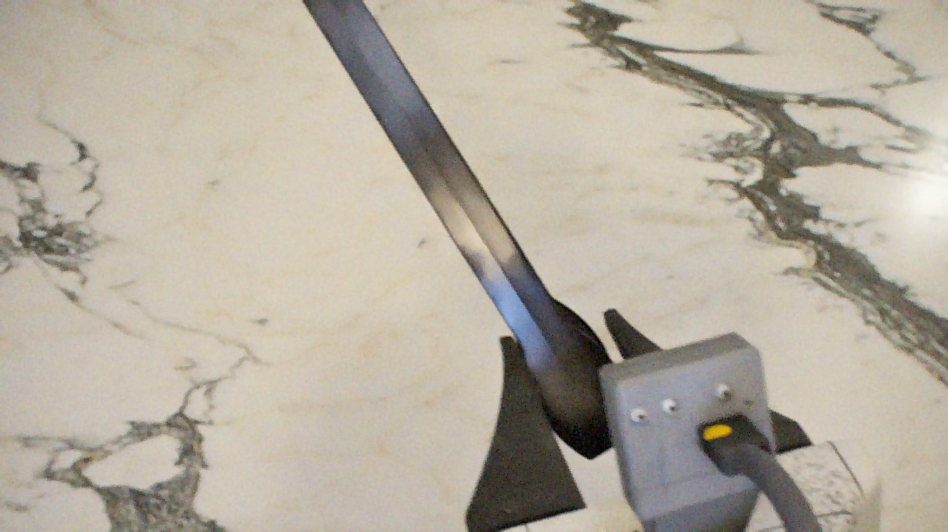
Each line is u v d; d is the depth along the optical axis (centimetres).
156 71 89.5
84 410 75.4
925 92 85.8
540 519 39.8
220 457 73.4
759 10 90.3
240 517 71.4
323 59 89.4
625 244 80.1
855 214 80.7
